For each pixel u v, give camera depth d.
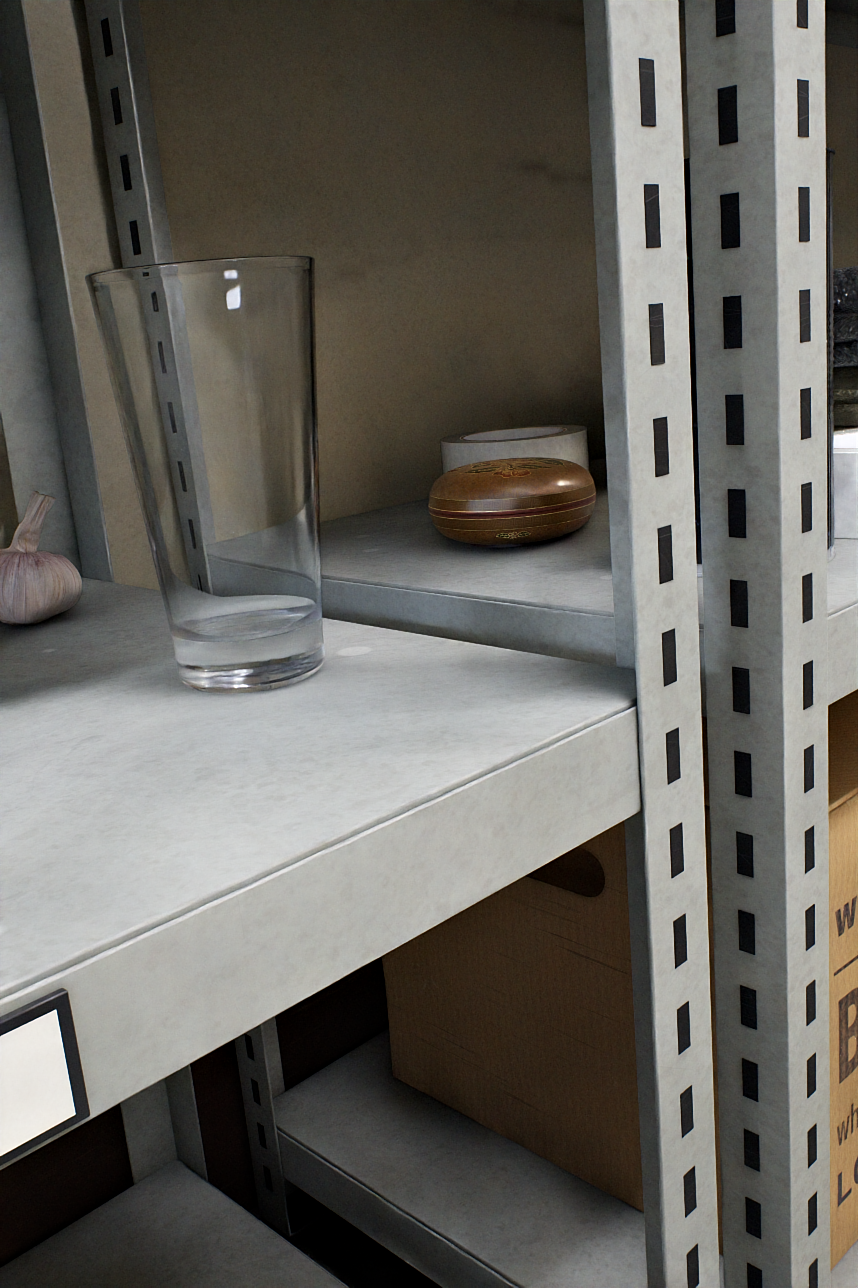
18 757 0.436
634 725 0.436
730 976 0.561
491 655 0.512
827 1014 0.571
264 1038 0.933
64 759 0.429
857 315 0.913
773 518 0.489
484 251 1.021
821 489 0.506
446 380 1.008
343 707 0.460
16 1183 0.812
